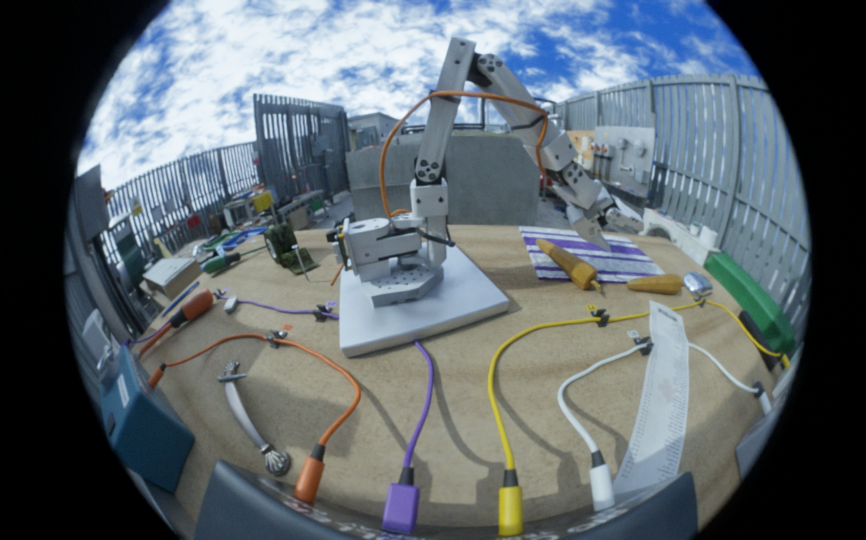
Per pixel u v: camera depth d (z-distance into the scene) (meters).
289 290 0.269
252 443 0.087
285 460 0.084
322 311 0.227
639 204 1.739
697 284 0.184
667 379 0.107
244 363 0.154
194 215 2.276
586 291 0.241
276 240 0.308
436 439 0.116
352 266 0.207
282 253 0.321
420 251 0.248
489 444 0.110
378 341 0.179
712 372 0.078
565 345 0.176
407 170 1.442
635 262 0.285
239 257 0.356
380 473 0.093
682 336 0.137
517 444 0.107
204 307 0.208
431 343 0.194
